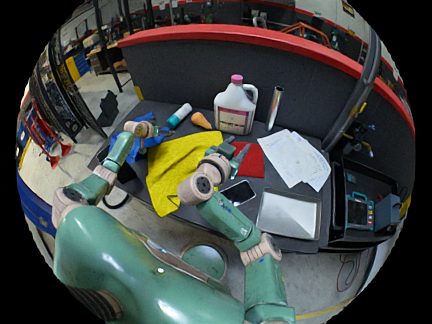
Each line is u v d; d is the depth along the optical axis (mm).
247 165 669
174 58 698
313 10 2952
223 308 98
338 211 593
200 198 243
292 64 536
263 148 717
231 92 604
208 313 88
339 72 456
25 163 1793
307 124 742
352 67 398
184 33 560
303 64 514
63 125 1674
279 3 3337
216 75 715
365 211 552
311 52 449
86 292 54
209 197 254
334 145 737
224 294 131
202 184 255
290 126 799
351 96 494
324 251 984
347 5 1499
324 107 621
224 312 92
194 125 827
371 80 350
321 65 478
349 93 499
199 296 107
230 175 339
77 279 76
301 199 564
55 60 969
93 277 87
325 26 3247
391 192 591
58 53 743
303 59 497
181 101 938
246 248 275
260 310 122
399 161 515
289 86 623
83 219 130
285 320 99
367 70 348
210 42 580
